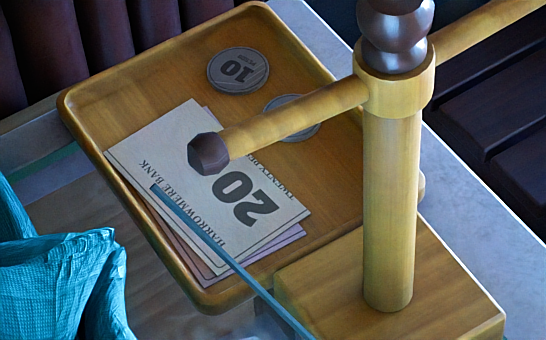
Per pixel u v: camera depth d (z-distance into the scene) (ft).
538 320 1.594
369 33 1.180
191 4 3.465
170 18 3.427
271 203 1.703
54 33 3.221
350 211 1.695
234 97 1.829
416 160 1.336
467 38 1.263
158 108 1.823
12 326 1.266
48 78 3.325
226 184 1.726
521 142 3.764
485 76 3.969
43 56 3.263
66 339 1.324
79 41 3.317
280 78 1.847
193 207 1.705
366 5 1.176
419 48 1.212
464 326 1.518
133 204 1.687
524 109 3.841
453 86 3.913
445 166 1.750
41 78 3.323
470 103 3.866
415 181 1.363
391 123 1.270
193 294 1.598
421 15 1.169
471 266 1.648
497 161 3.726
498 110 3.844
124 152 1.769
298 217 1.687
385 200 1.366
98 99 1.839
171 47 1.869
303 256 1.627
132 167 1.752
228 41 1.897
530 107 3.845
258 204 1.703
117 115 1.819
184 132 1.786
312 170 1.740
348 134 1.776
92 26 3.314
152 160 1.758
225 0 3.505
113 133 1.798
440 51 1.254
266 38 1.897
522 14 1.283
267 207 1.699
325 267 1.579
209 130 1.786
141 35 3.452
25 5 3.120
